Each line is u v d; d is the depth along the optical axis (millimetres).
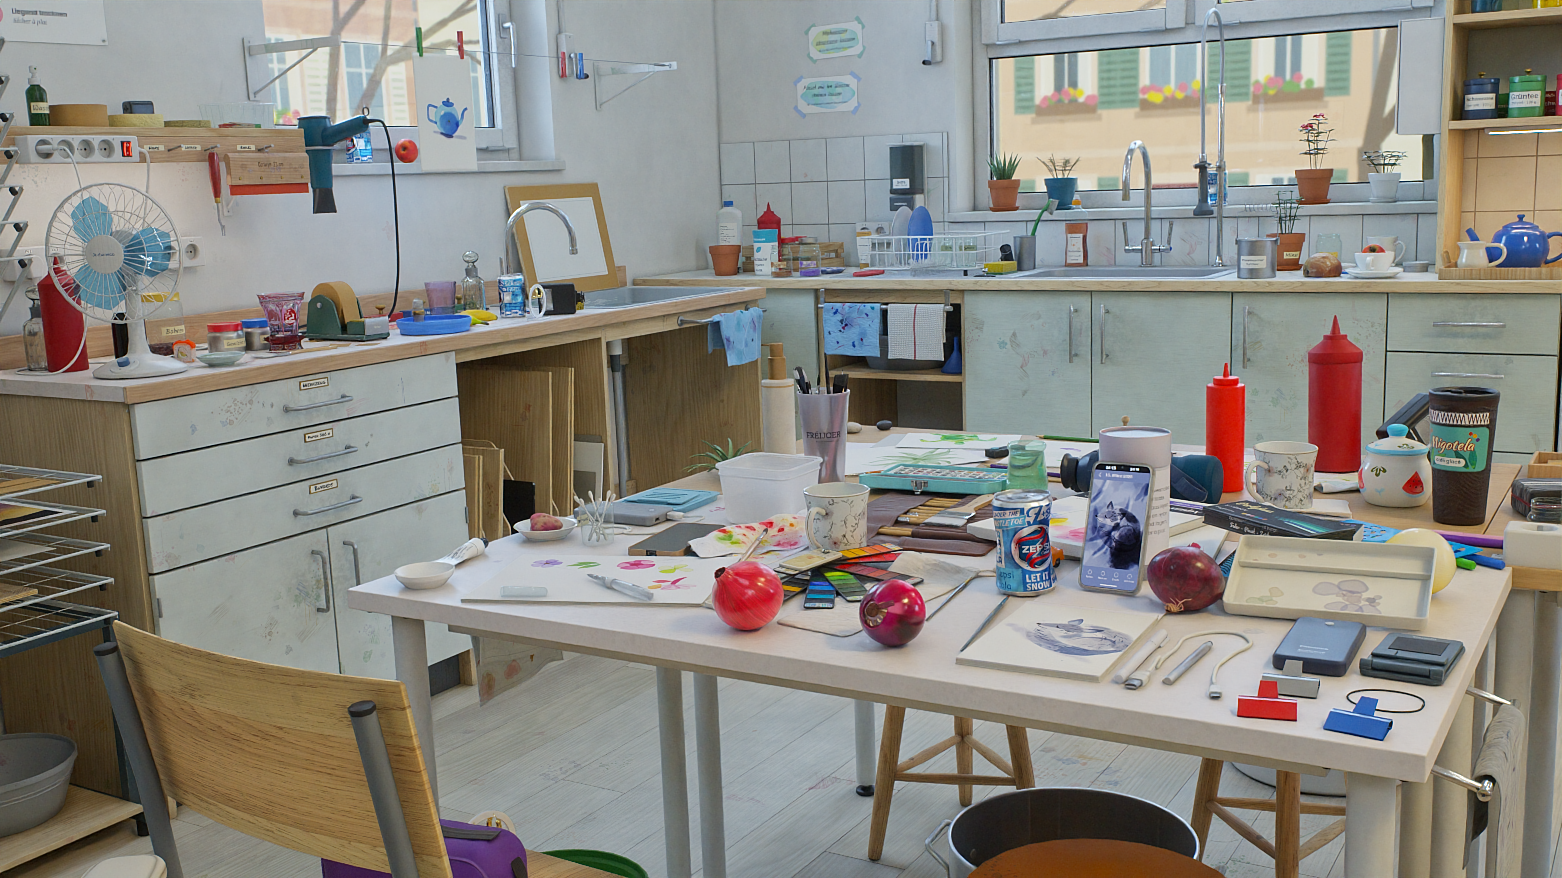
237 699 1364
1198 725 1329
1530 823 2367
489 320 3938
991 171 5179
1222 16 4655
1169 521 1963
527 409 4042
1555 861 2627
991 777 2674
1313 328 4025
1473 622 1573
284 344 3353
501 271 4351
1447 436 1960
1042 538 1713
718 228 5330
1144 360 4280
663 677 2385
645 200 5173
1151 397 4288
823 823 2890
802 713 3484
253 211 3776
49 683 3162
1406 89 4032
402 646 1886
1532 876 2377
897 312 4600
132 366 2969
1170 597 1628
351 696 1287
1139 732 1359
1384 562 1637
